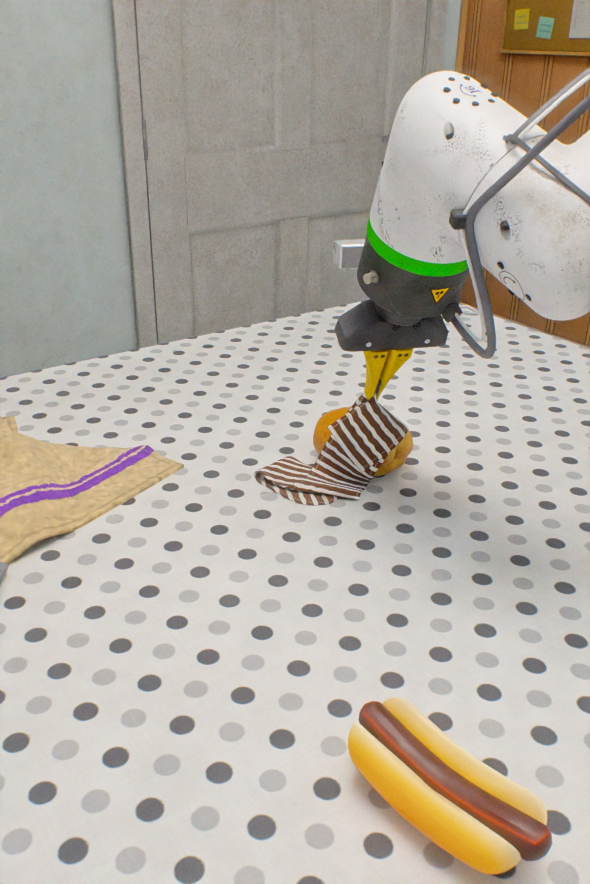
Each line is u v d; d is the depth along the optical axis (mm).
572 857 522
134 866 514
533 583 781
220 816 547
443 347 1357
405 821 545
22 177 1835
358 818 547
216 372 1251
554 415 1121
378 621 729
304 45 2106
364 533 856
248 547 831
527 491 936
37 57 1758
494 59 3630
